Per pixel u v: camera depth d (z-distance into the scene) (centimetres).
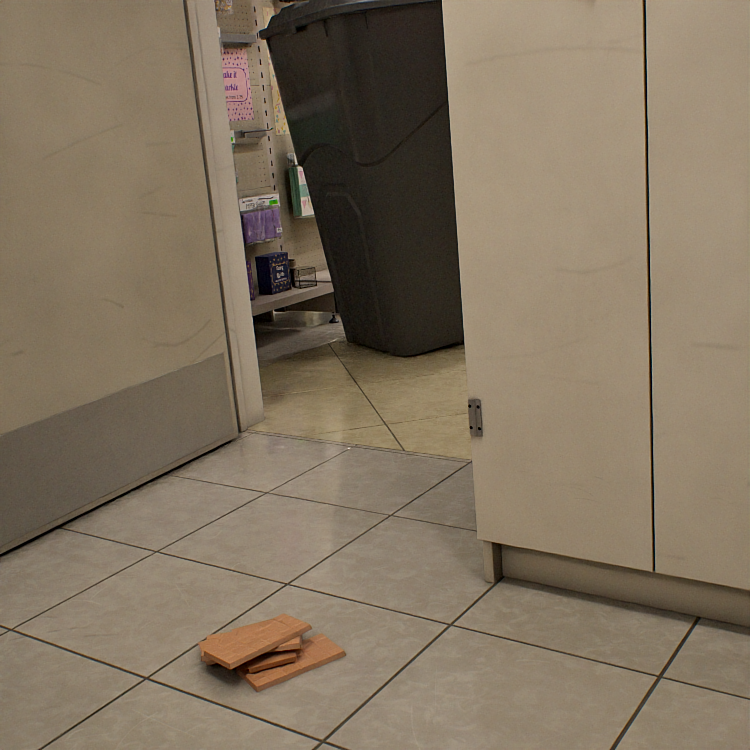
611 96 128.3
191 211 233.2
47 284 197.0
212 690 137.8
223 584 170.7
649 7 122.7
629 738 119.1
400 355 327.9
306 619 155.7
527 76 134.2
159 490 220.6
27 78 190.2
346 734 125.0
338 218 331.3
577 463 145.1
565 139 133.4
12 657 152.0
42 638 157.2
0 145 185.6
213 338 242.6
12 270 189.4
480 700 129.7
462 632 147.4
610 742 118.7
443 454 227.7
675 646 138.4
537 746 119.2
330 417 265.7
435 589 161.8
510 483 152.8
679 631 142.3
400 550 178.0
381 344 335.2
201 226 236.5
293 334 382.3
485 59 137.1
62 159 198.6
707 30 119.6
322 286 385.6
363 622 153.1
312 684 137.1
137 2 214.4
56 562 186.3
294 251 413.1
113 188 211.1
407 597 160.0
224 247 248.9
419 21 297.4
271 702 133.6
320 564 175.2
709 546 136.6
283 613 158.3
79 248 203.7
